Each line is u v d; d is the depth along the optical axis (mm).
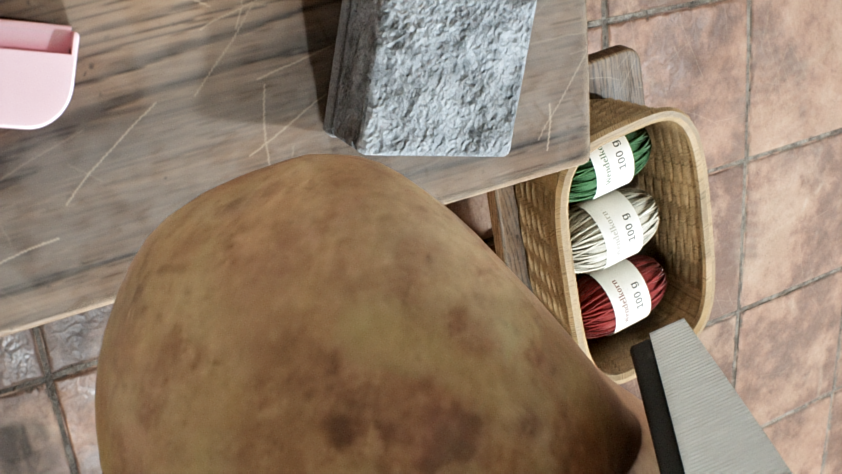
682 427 84
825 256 1856
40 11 375
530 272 1282
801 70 1676
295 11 421
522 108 485
